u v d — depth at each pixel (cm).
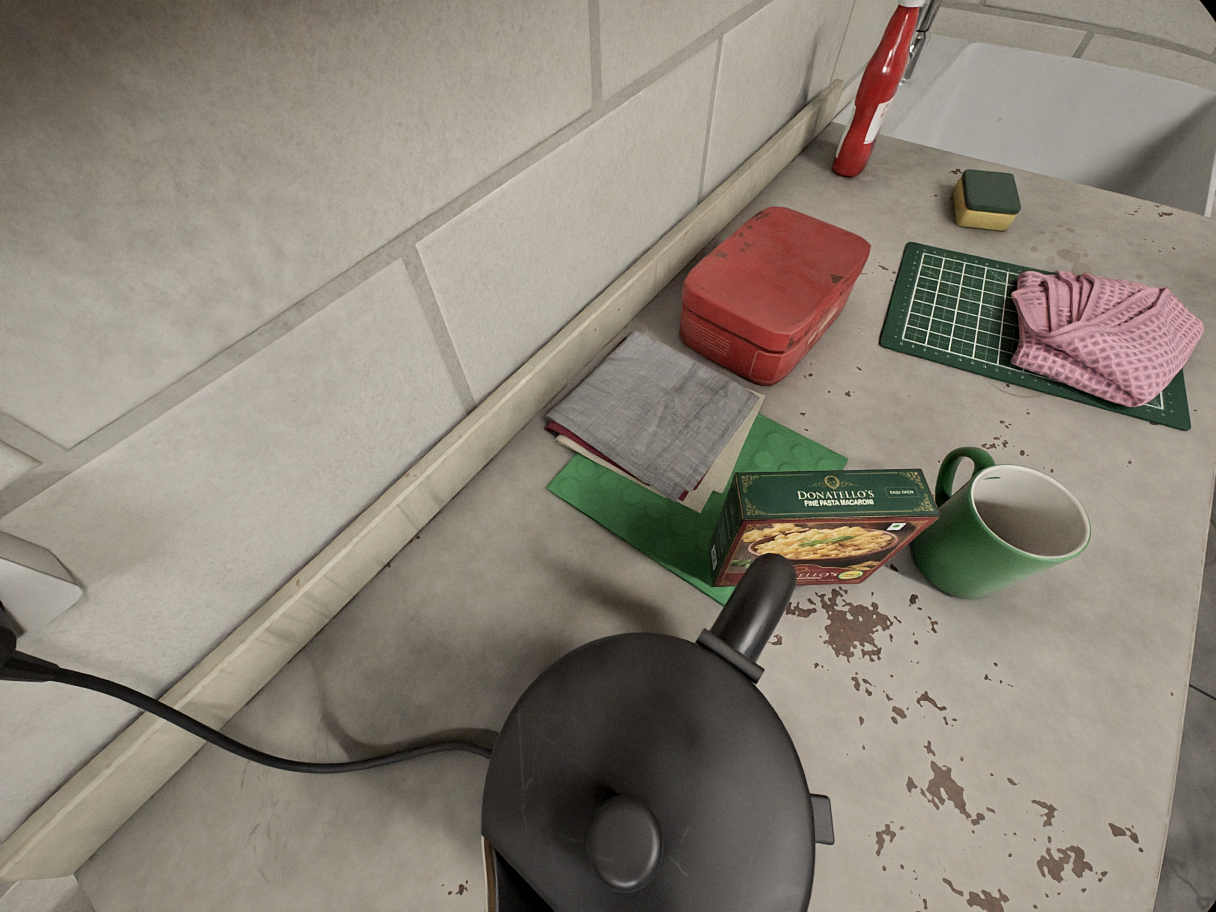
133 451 27.6
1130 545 44.6
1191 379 54.3
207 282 26.4
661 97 50.4
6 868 30.0
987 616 41.6
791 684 39.4
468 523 48.0
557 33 36.5
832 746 37.0
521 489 49.9
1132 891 32.1
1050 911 31.8
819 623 41.8
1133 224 69.1
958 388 54.8
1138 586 42.6
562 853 16.6
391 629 42.8
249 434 32.5
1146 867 32.8
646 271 59.0
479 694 39.8
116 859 34.9
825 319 55.7
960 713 37.9
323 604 41.4
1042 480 38.0
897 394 54.7
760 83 66.3
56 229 21.2
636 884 14.5
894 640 40.9
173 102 22.2
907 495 33.1
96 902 33.7
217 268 26.5
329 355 34.5
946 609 42.1
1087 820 34.2
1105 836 33.7
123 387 25.7
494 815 17.4
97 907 33.5
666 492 48.2
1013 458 49.8
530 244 45.4
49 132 19.8
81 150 20.7
